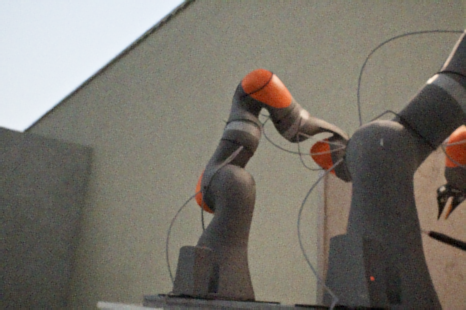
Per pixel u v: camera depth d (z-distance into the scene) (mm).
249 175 1623
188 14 5503
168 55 5660
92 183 6603
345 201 2746
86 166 6836
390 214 1055
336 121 3250
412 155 1096
